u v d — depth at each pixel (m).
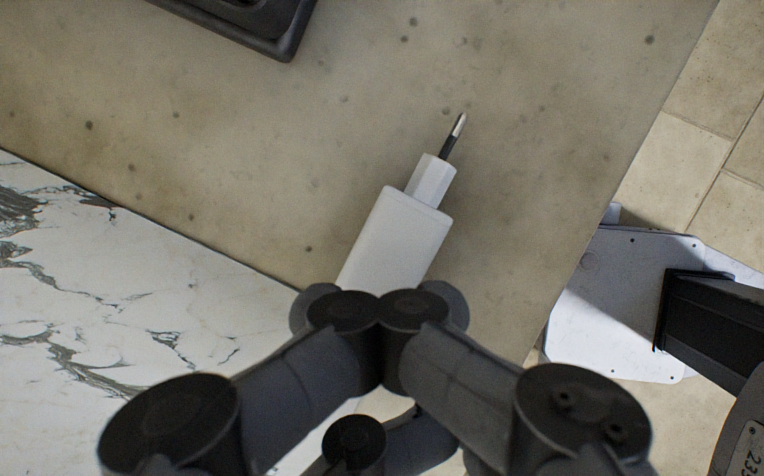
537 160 0.167
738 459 0.284
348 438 0.090
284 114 0.175
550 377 0.057
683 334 0.742
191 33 0.175
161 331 0.189
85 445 0.200
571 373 0.057
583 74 0.162
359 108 0.172
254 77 0.175
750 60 0.969
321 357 0.065
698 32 0.157
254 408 0.055
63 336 0.194
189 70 0.177
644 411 0.051
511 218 0.171
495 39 0.164
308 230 0.180
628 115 0.162
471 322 0.177
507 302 0.175
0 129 0.188
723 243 1.019
